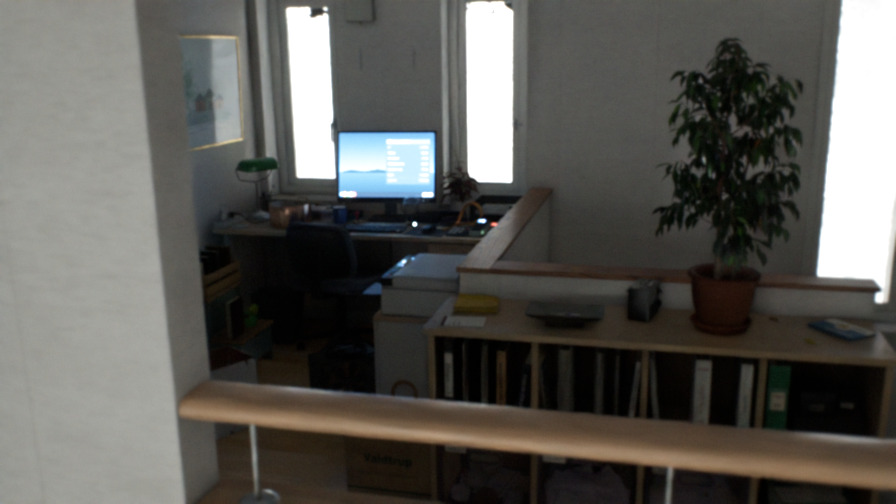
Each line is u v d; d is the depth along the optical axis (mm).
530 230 4205
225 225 4752
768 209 2488
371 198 4838
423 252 5194
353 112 5090
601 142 4770
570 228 4931
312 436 3801
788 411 2832
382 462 3192
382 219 4871
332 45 5210
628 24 4584
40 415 1522
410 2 4848
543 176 4898
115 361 1453
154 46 1340
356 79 5037
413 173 4797
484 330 2789
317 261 4468
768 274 2986
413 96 4975
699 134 2485
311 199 5268
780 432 1295
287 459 3590
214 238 4832
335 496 1540
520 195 5111
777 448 1242
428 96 4953
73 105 1353
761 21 4418
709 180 2658
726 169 2559
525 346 3159
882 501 4840
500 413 1375
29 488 1571
